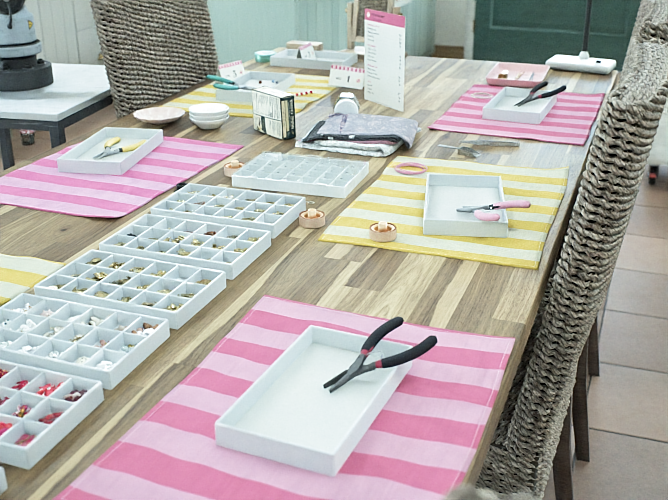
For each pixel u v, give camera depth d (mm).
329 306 1112
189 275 1176
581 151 1705
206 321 1077
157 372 969
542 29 5907
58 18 4803
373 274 1198
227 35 3971
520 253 1255
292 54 2548
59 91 2055
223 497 774
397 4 5117
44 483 793
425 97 2108
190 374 961
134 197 1478
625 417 2189
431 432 861
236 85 2132
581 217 1141
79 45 5010
